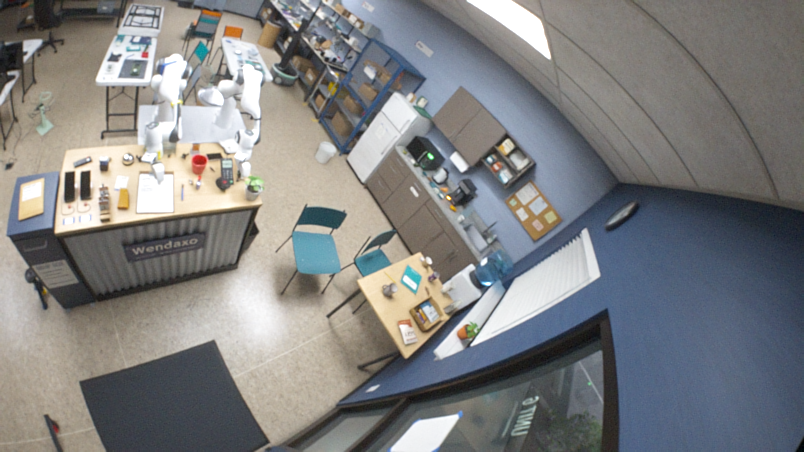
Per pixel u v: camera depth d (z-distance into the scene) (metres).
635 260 0.805
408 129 3.552
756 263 0.206
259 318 1.974
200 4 4.399
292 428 1.531
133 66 1.577
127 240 1.022
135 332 1.208
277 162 3.285
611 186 2.539
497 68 3.185
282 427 1.493
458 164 3.517
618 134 1.373
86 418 0.558
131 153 1.102
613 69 0.784
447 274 3.404
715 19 0.157
